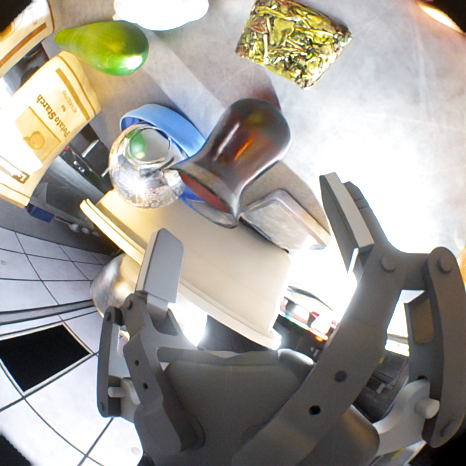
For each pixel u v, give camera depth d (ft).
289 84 0.292
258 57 0.224
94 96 0.683
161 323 0.263
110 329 0.220
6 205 4.098
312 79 0.216
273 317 1.042
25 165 0.522
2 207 3.868
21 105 0.297
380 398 4.849
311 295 2.078
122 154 0.494
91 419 2.095
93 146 6.214
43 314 3.980
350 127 0.295
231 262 1.091
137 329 0.199
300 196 0.627
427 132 0.171
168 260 0.306
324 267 1.060
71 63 0.390
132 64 0.273
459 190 0.177
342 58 0.179
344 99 0.250
